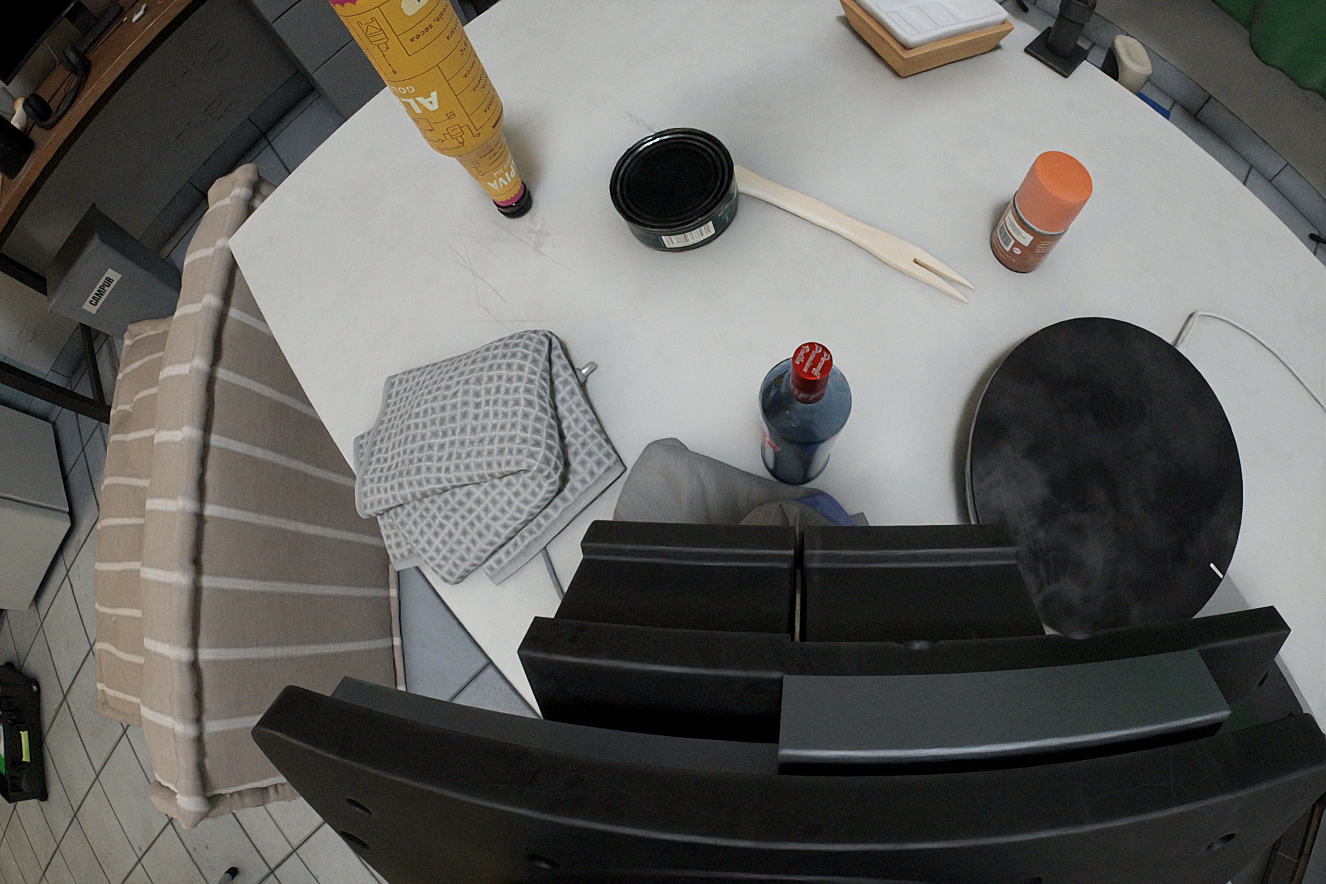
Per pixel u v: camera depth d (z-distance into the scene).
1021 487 0.299
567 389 0.358
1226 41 1.006
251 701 0.630
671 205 0.380
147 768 1.006
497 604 0.348
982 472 0.304
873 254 0.389
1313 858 0.118
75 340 1.381
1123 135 0.405
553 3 0.511
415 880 0.053
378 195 0.457
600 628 0.054
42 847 0.910
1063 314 0.366
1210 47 1.060
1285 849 0.136
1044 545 0.288
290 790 0.650
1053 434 0.305
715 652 0.051
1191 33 1.078
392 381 0.387
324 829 0.953
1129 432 0.299
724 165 0.380
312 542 0.845
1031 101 0.421
